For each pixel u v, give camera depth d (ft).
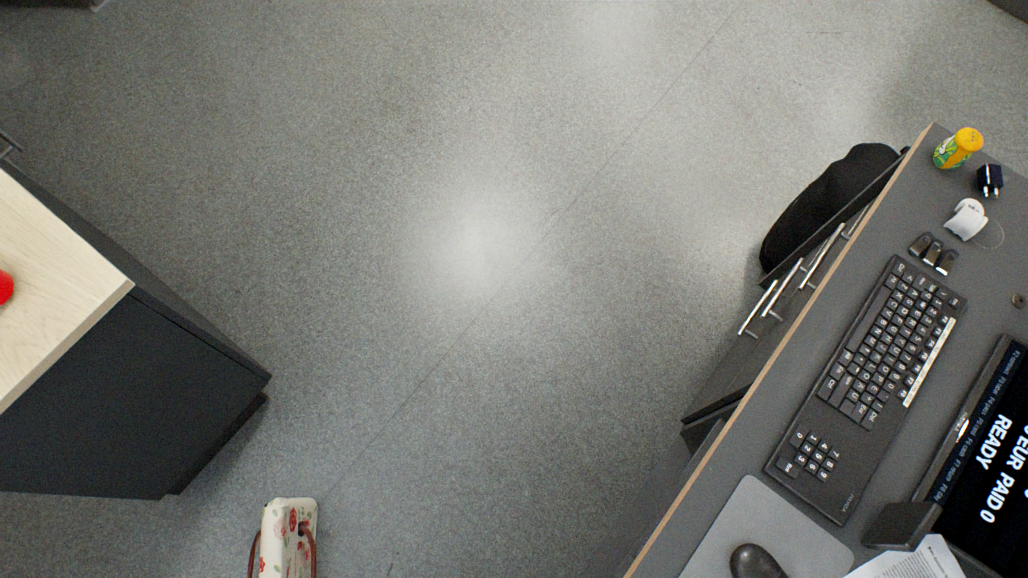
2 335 3.506
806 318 3.727
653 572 3.284
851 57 7.767
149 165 7.015
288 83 7.389
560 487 6.136
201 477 6.053
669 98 7.503
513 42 7.667
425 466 6.152
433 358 6.473
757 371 4.436
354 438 6.209
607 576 5.608
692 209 7.077
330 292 6.647
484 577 5.873
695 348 6.598
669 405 6.410
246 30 7.590
